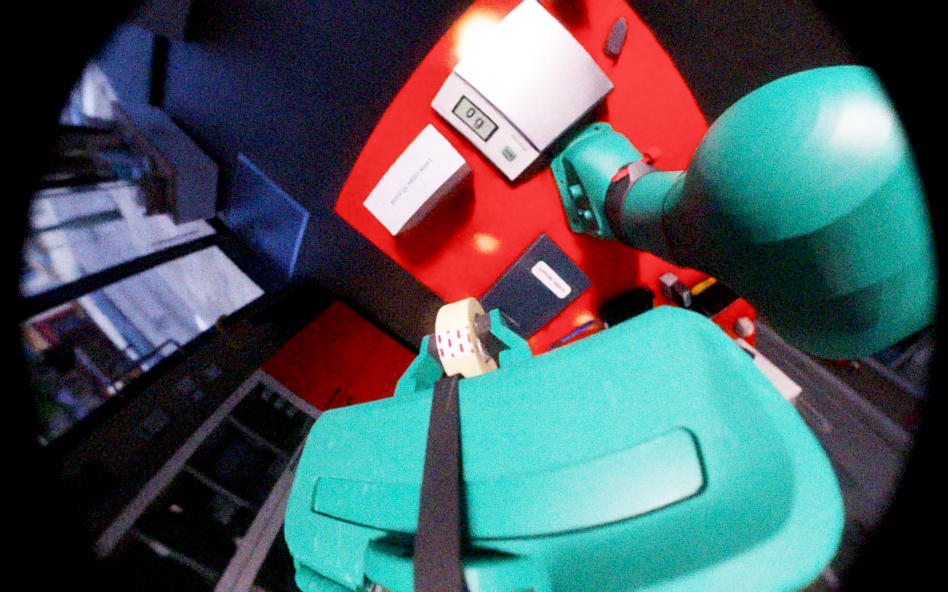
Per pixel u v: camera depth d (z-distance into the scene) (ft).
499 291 1.435
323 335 3.912
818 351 0.195
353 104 2.846
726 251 0.210
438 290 1.542
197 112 2.392
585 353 0.205
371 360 4.442
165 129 2.002
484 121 0.882
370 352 4.557
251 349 3.449
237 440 2.315
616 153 0.751
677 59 1.849
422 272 1.476
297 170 3.505
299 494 0.201
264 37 1.819
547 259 1.286
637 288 1.384
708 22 1.289
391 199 0.923
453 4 1.867
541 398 0.193
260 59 2.068
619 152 0.746
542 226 1.241
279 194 3.785
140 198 1.888
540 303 1.456
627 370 0.170
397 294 5.043
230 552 1.212
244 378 3.031
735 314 1.383
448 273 1.465
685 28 1.490
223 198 3.767
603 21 0.563
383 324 5.598
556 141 0.972
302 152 3.299
